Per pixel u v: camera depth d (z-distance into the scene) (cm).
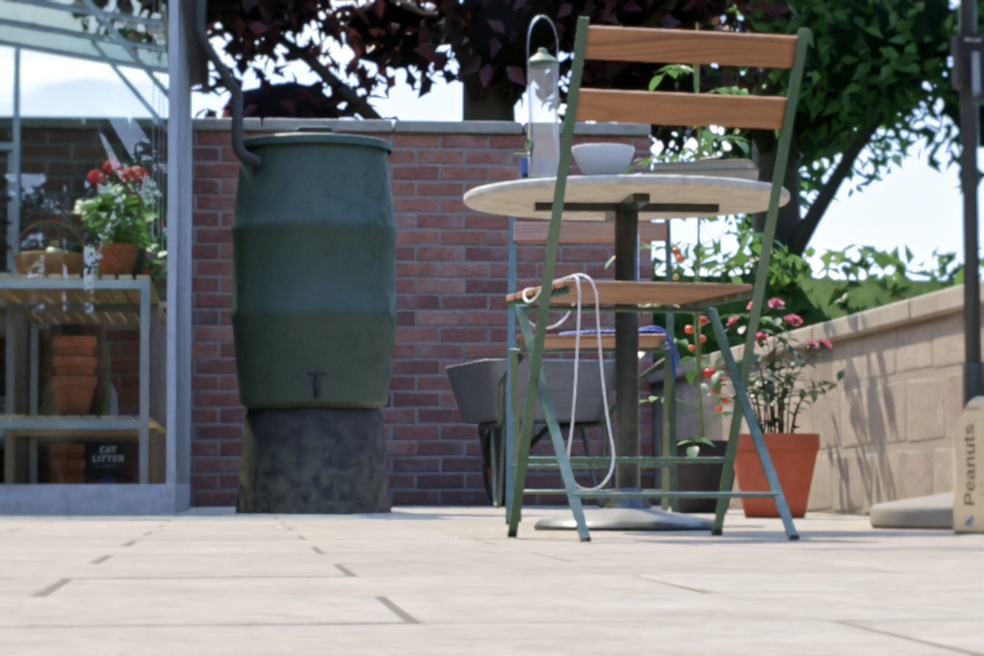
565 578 262.7
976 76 544.9
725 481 466.4
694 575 269.6
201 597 219.2
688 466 821.2
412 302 1158.0
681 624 176.3
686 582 250.6
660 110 433.9
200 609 198.4
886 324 741.4
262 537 468.7
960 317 675.0
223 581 258.7
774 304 711.0
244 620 182.3
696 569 291.2
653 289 445.6
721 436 1003.8
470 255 1162.1
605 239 645.3
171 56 841.4
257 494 854.6
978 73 545.0
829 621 179.7
